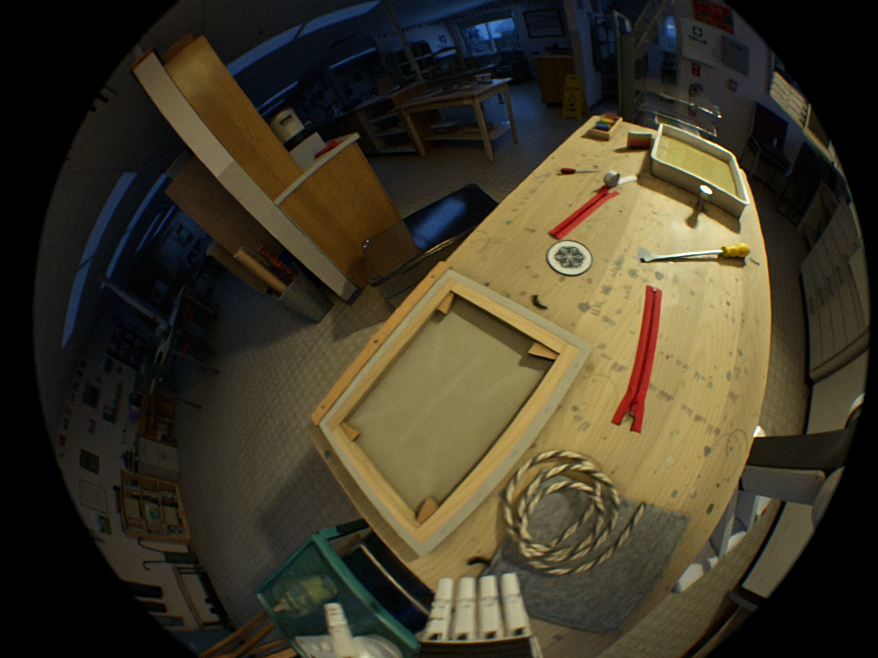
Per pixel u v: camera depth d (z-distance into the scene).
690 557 0.116
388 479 0.326
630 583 0.138
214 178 1.030
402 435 0.356
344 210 1.297
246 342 2.035
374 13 1.559
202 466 1.472
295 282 1.517
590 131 0.592
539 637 0.131
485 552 0.237
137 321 2.525
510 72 3.588
